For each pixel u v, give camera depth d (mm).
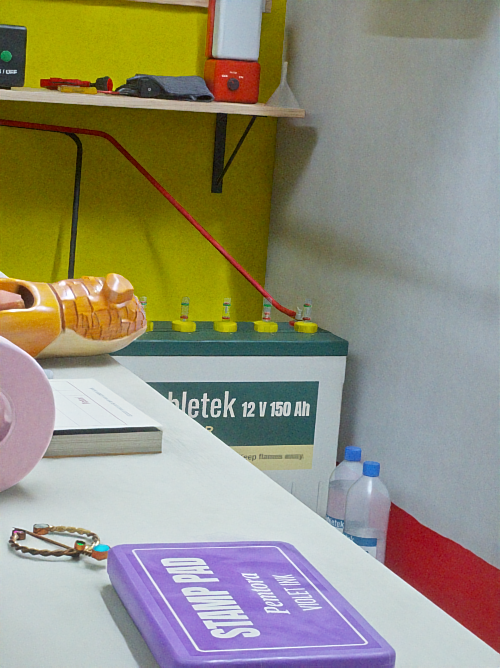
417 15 2706
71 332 919
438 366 2625
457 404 2561
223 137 3278
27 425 650
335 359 2850
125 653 493
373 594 566
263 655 462
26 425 650
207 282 3336
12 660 481
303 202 3182
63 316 916
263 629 483
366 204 2897
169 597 505
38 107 3131
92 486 678
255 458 2831
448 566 2587
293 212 3232
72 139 3169
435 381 2635
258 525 639
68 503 650
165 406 841
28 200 3161
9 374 642
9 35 2827
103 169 3205
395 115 2785
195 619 487
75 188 3072
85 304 924
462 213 2549
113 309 931
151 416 816
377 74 2856
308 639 478
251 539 620
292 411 2839
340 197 3009
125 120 3201
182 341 2733
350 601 557
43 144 3149
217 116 3264
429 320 2657
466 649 519
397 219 2775
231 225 3330
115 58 3168
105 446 729
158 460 729
